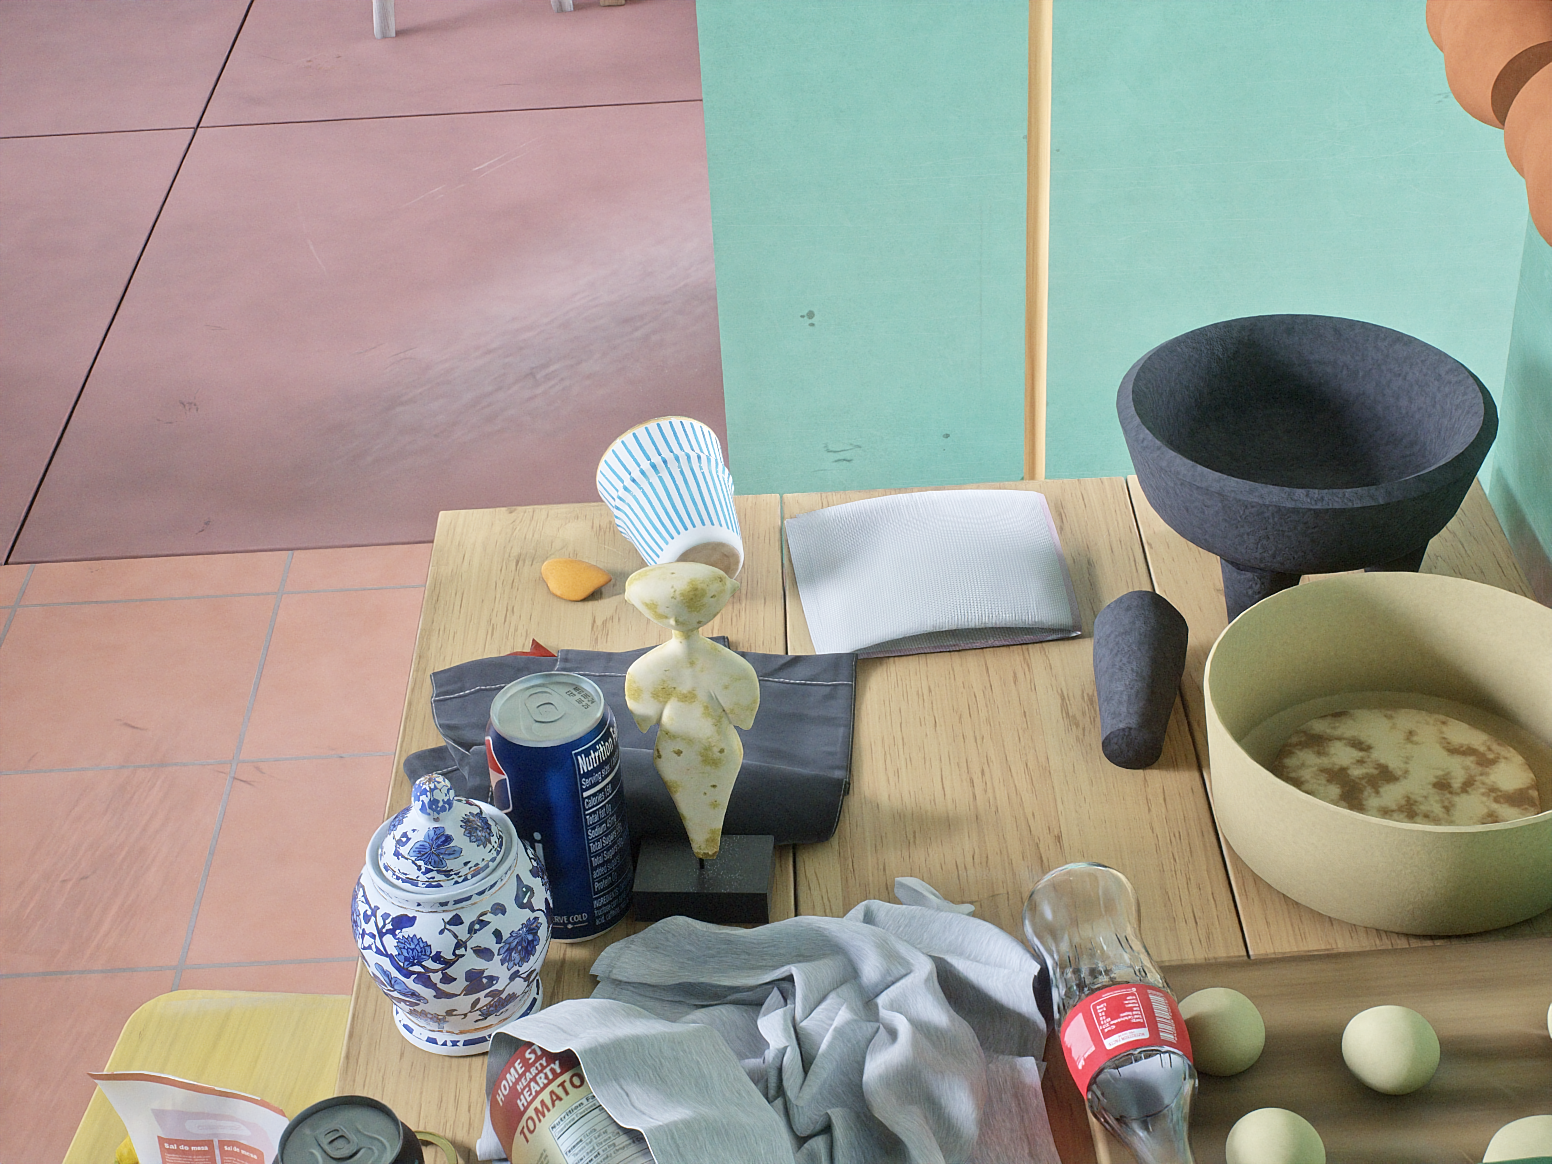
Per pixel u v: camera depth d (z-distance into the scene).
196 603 2.673
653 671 1.054
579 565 1.352
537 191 3.510
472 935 1.014
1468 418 1.251
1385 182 2.428
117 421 3.016
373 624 2.622
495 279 3.285
